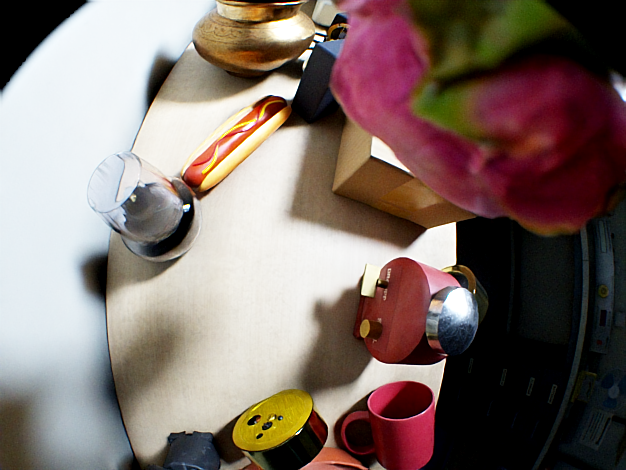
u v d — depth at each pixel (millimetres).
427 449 216
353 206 246
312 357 246
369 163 163
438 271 180
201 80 170
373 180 190
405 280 179
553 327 1097
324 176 233
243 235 213
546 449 566
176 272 196
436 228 288
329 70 134
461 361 1251
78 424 109
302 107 198
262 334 228
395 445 213
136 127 161
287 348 237
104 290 181
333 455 243
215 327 212
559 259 1042
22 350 59
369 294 199
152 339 192
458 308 137
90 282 153
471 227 1402
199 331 208
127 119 136
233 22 89
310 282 239
